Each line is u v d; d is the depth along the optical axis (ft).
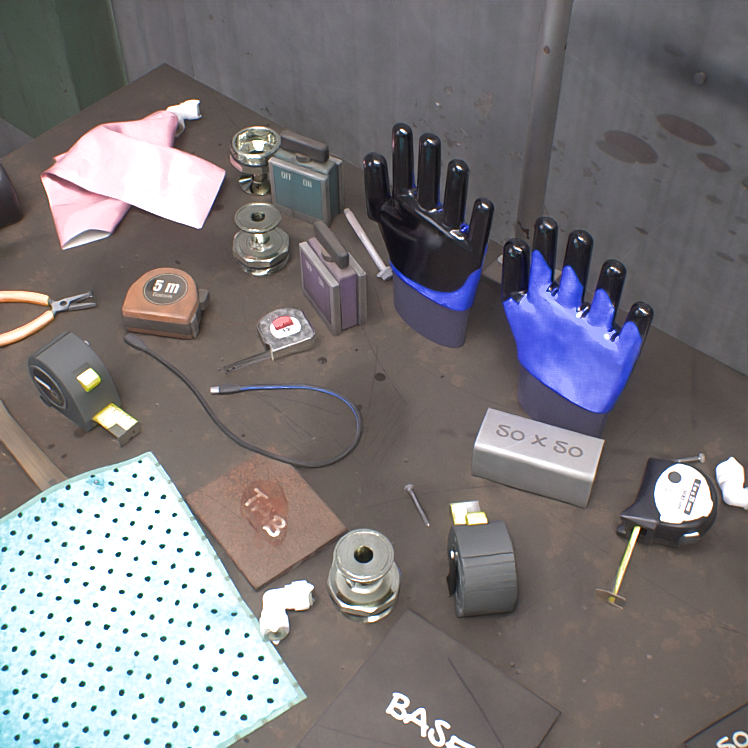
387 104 4.539
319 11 4.485
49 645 3.040
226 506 3.312
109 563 3.209
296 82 4.864
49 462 3.389
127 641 3.043
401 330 3.824
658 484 3.192
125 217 4.237
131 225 4.206
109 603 3.122
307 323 3.771
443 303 3.607
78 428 3.552
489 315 3.867
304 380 3.676
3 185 4.080
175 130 4.448
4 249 4.123
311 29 4.585
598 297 3.031
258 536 3.238
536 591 3.138
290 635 3.055
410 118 4.494
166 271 3.863
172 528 3.286
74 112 6.545
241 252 3.975
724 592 3.130
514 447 3.276
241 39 4.950
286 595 3.059
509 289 3.336
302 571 3.190
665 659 2.996
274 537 3.237
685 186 3.753
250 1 4.748
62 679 2.973
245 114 4.670
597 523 3.288
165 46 6.177
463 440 3.500
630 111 3.723
